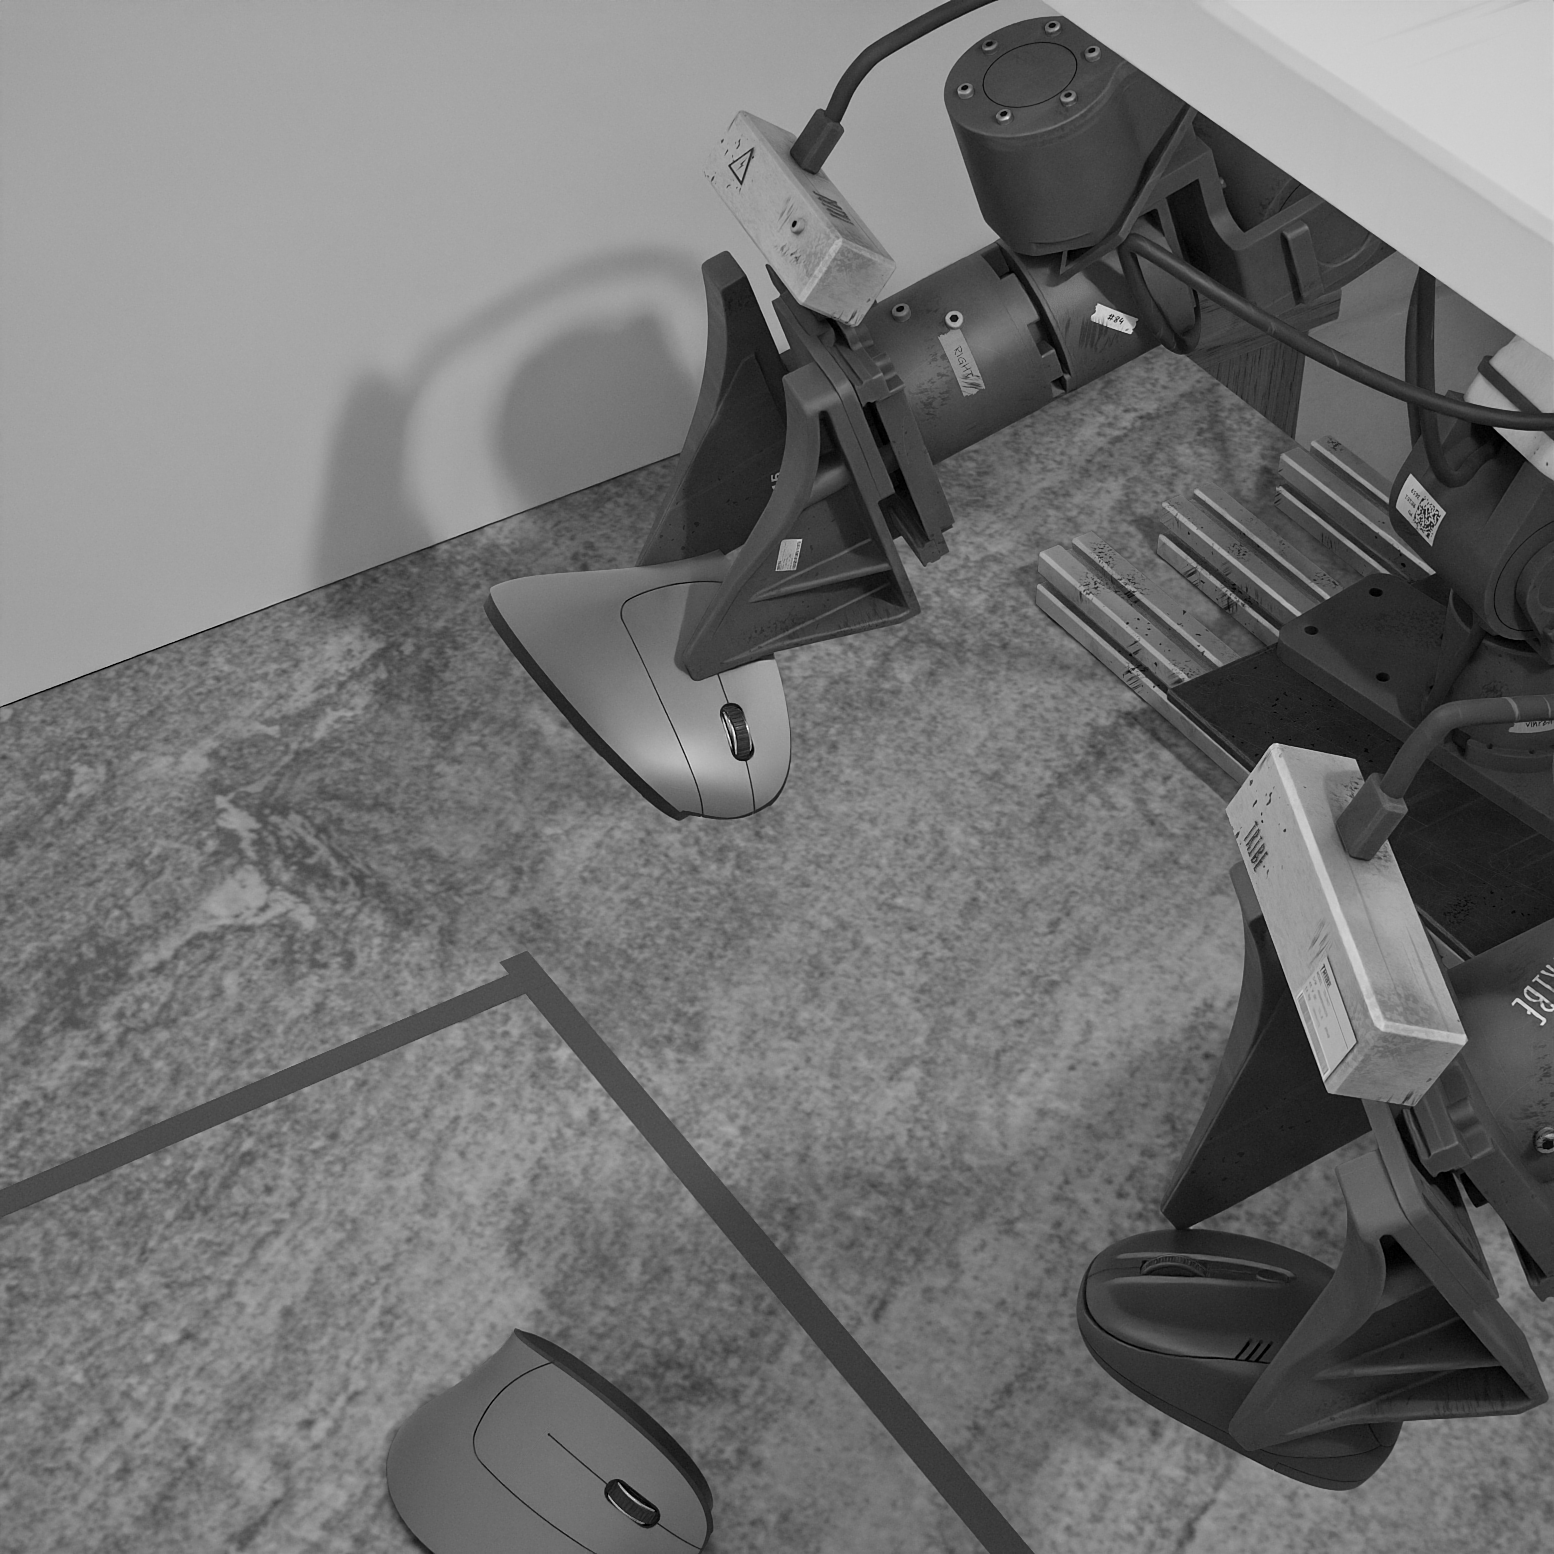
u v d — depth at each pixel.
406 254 1.496
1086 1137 1.331
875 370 1.135
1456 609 1.405
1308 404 2.580
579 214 1.537
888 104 1.603
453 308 1.527
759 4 1.527
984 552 1.601
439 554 1.595
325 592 1.574
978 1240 1.292
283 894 1.426
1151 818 1.466
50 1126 1.329
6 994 1.382
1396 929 0.810
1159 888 1.434
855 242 1.100
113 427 1.461
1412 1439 1.225
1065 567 1.544
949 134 1.636
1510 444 1.359
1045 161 1.121
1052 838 1.456
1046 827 1.461
